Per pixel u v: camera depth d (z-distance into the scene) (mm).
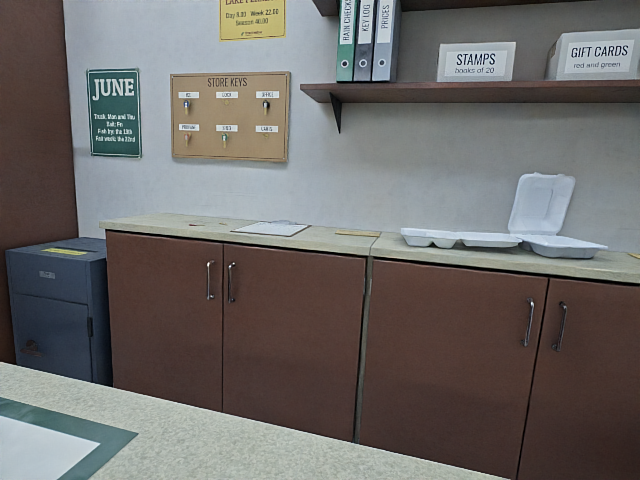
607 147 1297
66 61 1807
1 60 1535
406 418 1246
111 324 1515
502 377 1143
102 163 1857
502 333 1122
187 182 1749
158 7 1648
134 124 1766
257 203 1674
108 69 1756
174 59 1668
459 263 1122
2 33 1529
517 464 1173
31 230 1720
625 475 1095
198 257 1357
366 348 1245
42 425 242
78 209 1942
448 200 1460
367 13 1180
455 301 1143
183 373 1459
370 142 1503
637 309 1020
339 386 1292
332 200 1582
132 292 1461
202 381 1441
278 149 1587
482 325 1134
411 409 1236
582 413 1099
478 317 1133
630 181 1295
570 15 1264
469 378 1170
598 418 1090
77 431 239
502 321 1117
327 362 1289
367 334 1237
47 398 271
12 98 1589
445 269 1136
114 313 1501
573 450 1122
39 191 1739
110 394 279
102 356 1573
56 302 1542
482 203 1430
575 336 1071
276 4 1512
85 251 1625
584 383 1085
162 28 1659
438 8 1348
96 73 1776
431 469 222
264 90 1562
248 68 1586
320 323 1273
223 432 245
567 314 1067
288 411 1362
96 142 1839
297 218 1635
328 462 224
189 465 216
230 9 1565
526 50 1314
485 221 1438
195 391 1458
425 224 1498
